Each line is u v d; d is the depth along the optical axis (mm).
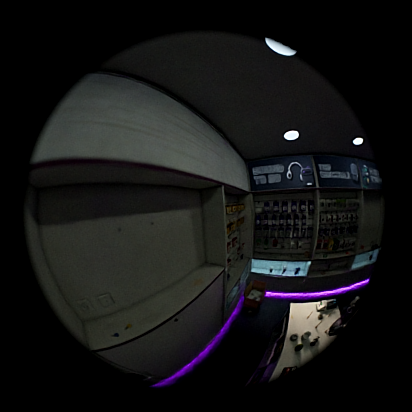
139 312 338
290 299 1129
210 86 347
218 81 301
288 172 1275
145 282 488
